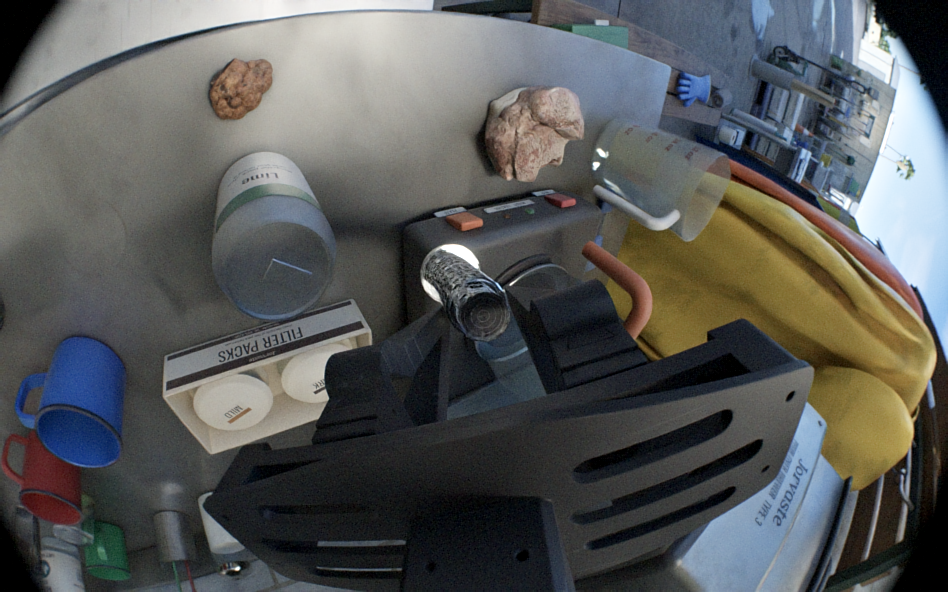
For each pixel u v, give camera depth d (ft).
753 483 0.195
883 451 0.825
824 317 1.228
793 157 4.803
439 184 1.009
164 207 0.590
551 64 0.917
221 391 0.821
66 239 0.437
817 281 1.258
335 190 0.841
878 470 0.852
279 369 1.019
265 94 0.589
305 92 0.639
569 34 0.867
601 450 0.167
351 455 0.174
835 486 0.502
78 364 0.504
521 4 2.037
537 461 0.169
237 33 0.463
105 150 0.418
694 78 3.047
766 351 0.181
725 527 0.451
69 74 0.374
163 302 0.708
